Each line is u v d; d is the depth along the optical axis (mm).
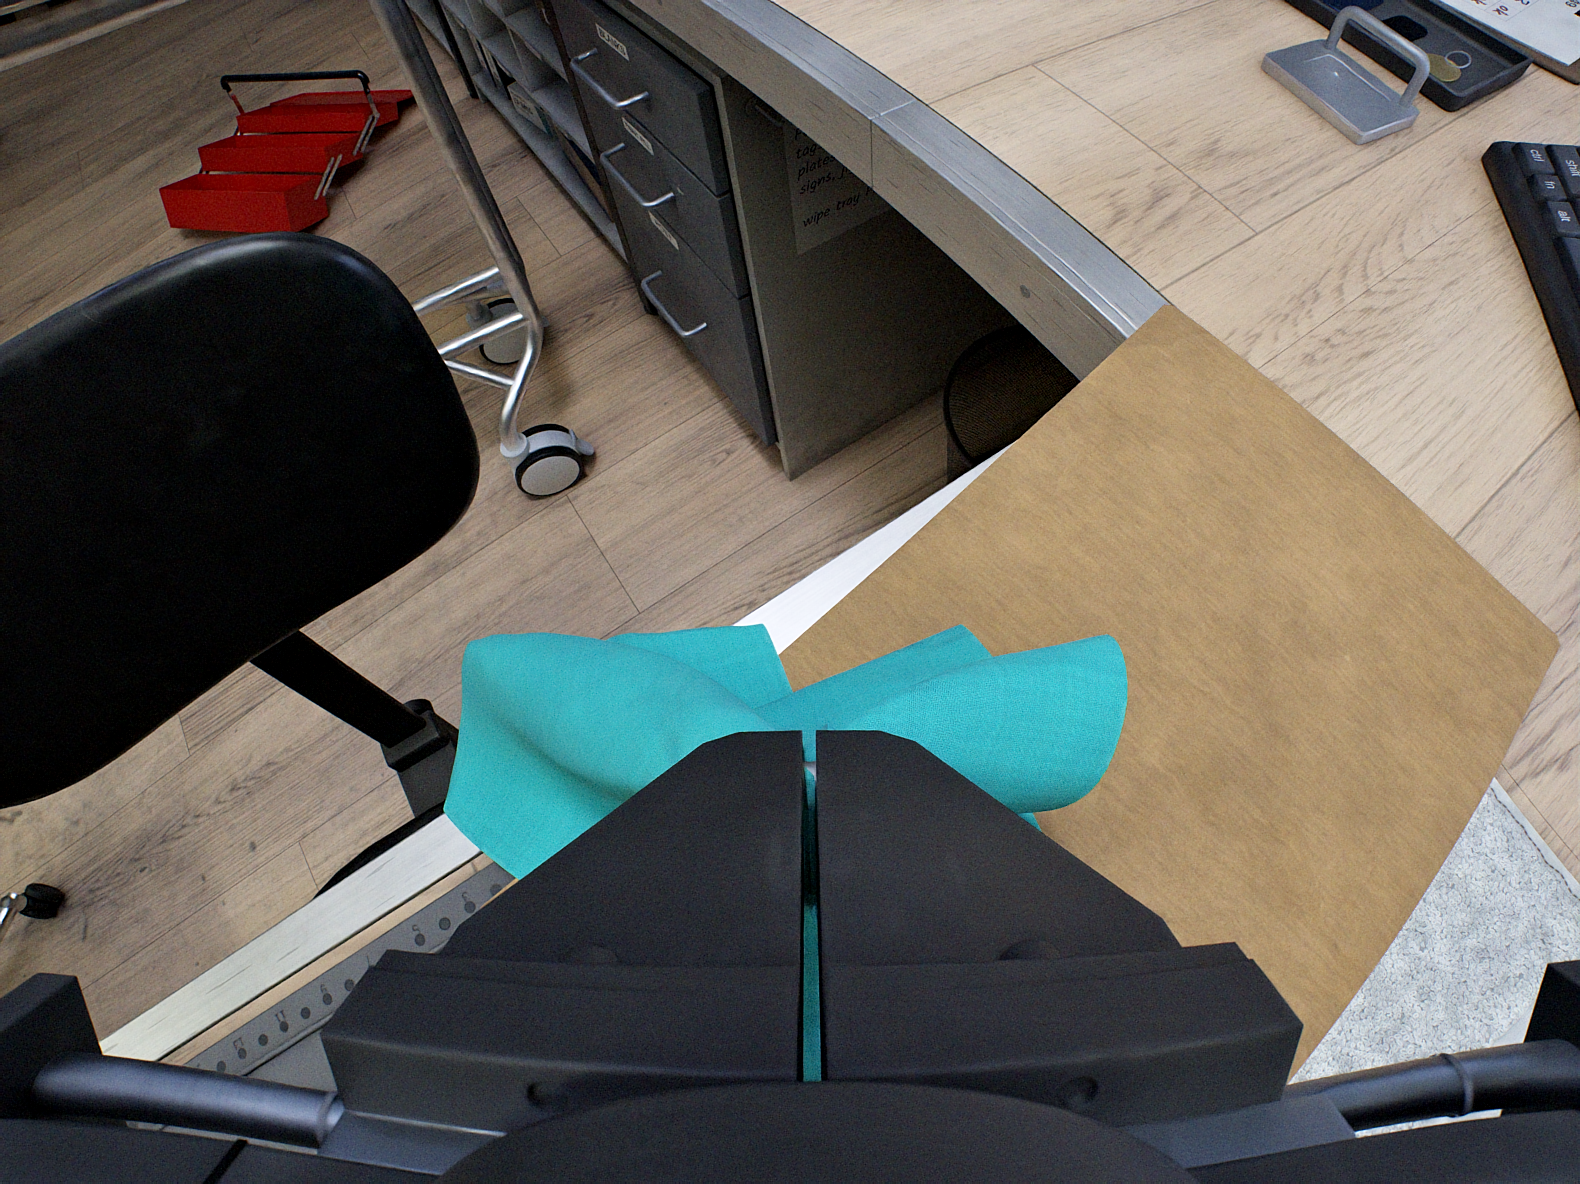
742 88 681
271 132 1744
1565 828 274
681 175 846
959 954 75
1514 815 275
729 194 803
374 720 641
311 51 2027
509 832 302
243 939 1084
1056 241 403
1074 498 342
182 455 334
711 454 1334
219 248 276
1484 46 458
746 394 1155
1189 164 423
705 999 59
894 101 455
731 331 1037
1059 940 76
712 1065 52
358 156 1693
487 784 312
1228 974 58
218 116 1950
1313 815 284
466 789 315
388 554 459
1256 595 319
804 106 502
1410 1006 254
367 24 2048
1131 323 380
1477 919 262
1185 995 56
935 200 448
